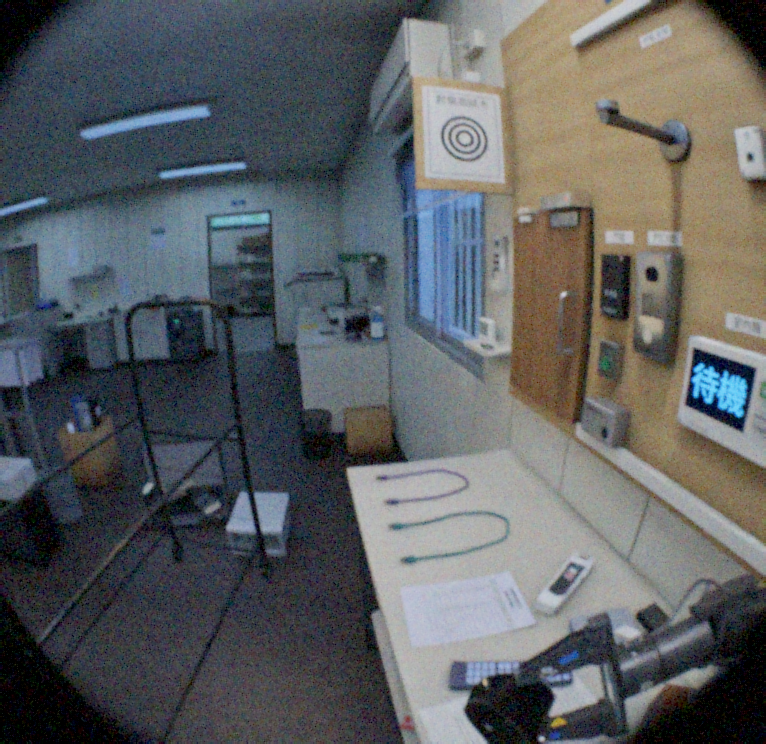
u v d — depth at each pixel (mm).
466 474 1092
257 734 857
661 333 552
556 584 615
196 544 1875
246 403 4006
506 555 751
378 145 3033
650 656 231
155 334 5451
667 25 397
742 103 325
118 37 1393
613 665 250
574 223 762
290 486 2523
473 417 1545
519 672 276
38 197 4178
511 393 1165
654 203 560
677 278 522
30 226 5033
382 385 3142
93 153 3243
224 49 1864
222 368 5283
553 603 568
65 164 3300
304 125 3644
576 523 824
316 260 6143
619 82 563
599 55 589
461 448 1686
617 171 637
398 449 2962
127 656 1065
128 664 1027
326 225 6056
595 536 765
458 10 1231
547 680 418
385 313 3181
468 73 1159
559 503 912
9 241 4974
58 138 2517
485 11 1035
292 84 2581
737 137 342
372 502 975
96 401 2401
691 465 508
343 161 5427
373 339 3096
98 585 1418
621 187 636
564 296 790
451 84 950
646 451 621
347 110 3279
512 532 825
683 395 512
